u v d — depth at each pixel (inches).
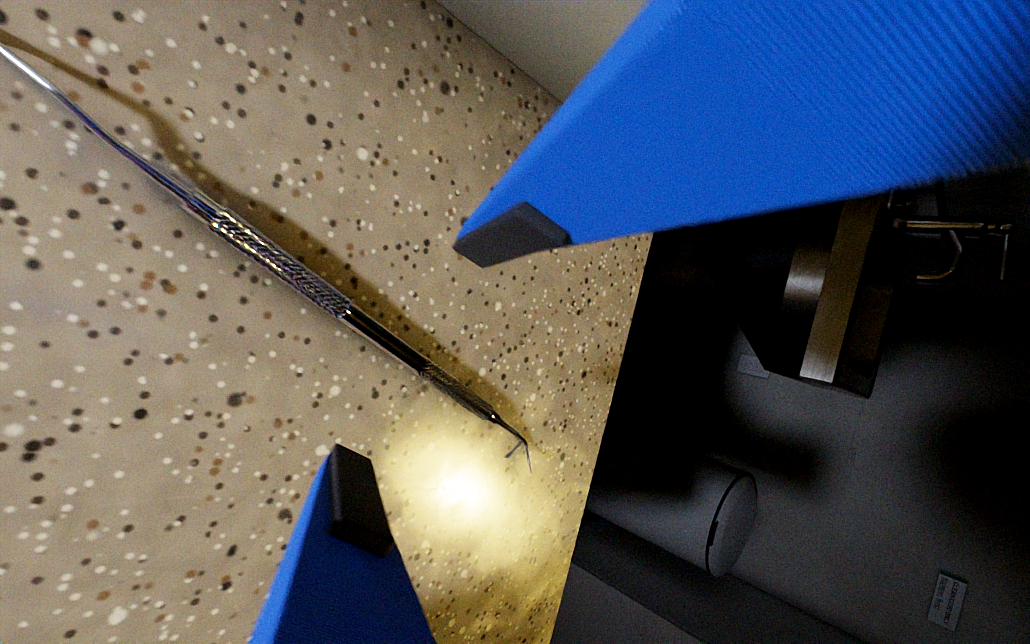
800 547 66.63
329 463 2.97
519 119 6.09
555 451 7.96
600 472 71.68
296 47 4.17
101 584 3.91
